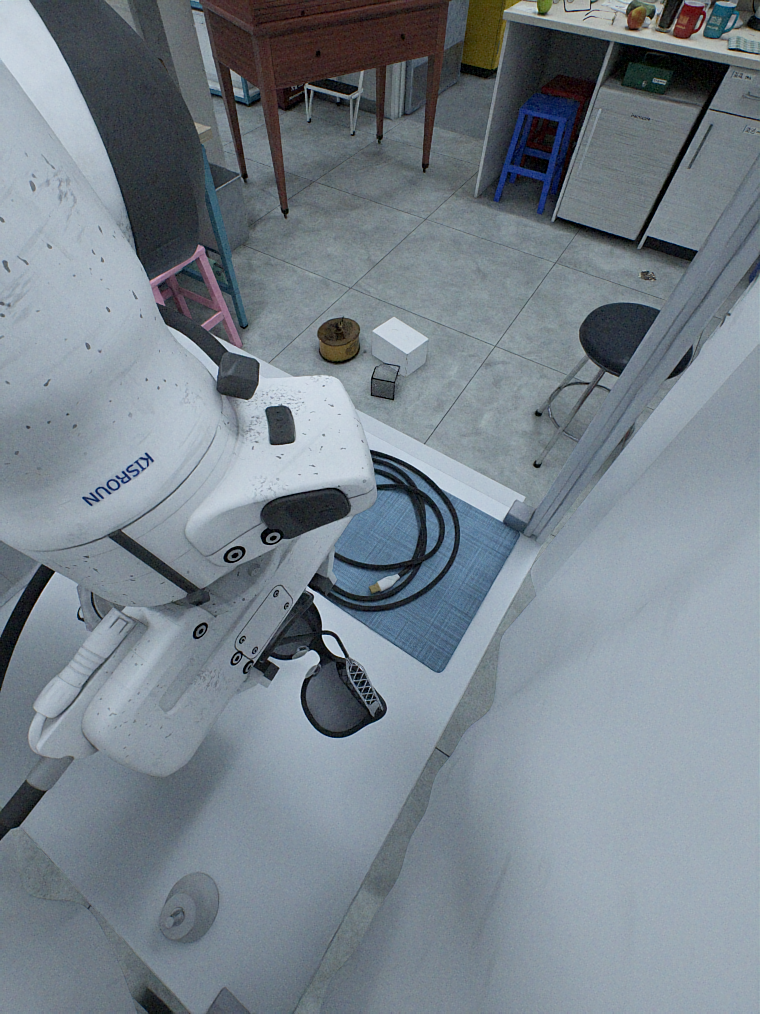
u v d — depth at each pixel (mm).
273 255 2437
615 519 296
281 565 246
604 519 318
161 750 212
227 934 401
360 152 3093
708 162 2133
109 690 187
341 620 549
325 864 428
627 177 2329
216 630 222
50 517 126
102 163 160
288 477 159
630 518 276
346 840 437
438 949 228
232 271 1893
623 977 105
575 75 2693
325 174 2920
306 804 452
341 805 452
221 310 1873
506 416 1874
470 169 3000
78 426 113
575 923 133
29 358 97
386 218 2658
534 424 1855
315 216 2652
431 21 2324
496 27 3597
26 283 92
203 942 398
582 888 137
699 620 126
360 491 167
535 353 2079
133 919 405
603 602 279
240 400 181
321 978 1002
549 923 146
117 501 130
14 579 552
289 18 2000
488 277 2377
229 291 1979
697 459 221
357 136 3222
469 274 2387
